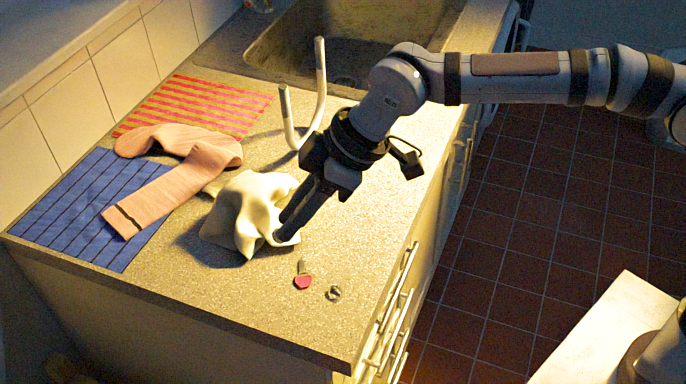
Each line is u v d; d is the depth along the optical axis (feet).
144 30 3.770
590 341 3.226
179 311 2.871
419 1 4.996
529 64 1.792
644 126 8.211
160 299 2.863
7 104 2.859
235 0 4.683
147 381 3.823
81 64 3.360
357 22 5.352
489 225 7.011
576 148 7.931
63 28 3.235
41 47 3.101
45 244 3.059
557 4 9.164
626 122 8.284
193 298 2.797
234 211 3.004
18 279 3.358
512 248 6.755
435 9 4.985
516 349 5.854
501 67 1.801
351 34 5.454
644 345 3.036
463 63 1.839
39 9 3.397
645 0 8.628
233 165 3.407
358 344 2.600
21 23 3.288
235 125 3.701
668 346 2.527
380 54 5.261
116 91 3.673
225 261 2.949
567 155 7.838
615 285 3.480
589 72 1.740
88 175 3.422
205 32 4.409
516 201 7.274
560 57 1.794
